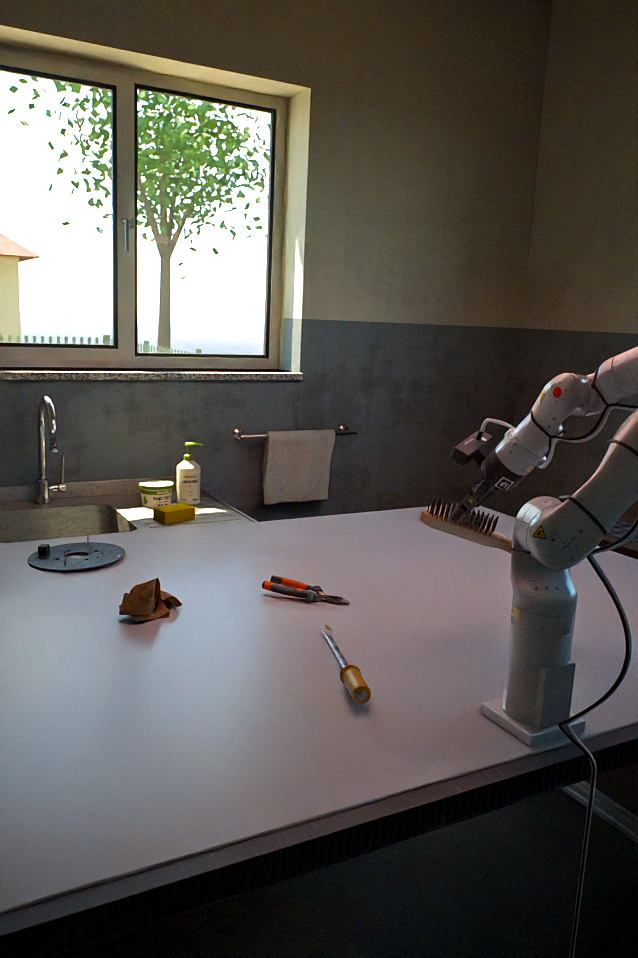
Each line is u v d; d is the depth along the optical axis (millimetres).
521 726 1164
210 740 1123
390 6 2884
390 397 3215
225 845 906
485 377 3437
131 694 1247
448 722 1203
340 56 2828
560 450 3329
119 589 1711
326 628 1513
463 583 1850
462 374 3372
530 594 1144
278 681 1313
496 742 1151
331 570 1903
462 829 2408
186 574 1828
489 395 3467
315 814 966
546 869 2247
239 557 1973
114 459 2710
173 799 983
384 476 3276
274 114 2946
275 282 3068
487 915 2062
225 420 2882
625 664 1072
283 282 3063
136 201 2765
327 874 2187
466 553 2094
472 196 3221
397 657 1427
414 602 1711
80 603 1620
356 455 3189
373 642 1489
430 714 1225
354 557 2015
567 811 2521
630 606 1745
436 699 1275
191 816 952
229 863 878
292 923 2005
